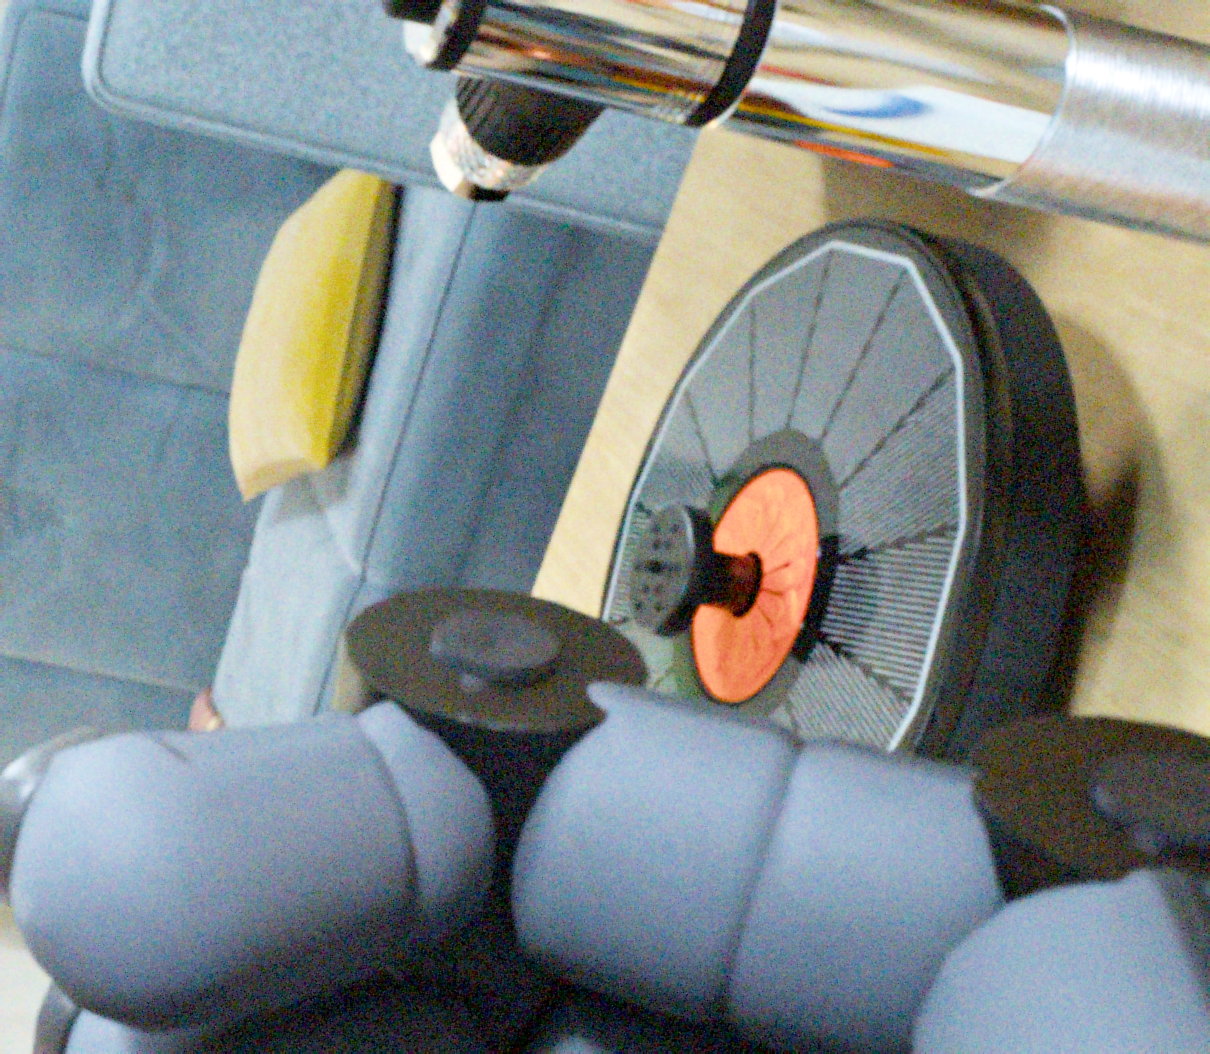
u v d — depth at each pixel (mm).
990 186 258
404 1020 73
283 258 2168
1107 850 56
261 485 2323
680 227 551
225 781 61
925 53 243
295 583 2295
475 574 2068
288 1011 71
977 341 327
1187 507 317
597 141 1007
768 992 62
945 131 249
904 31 242
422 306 1953
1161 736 63
